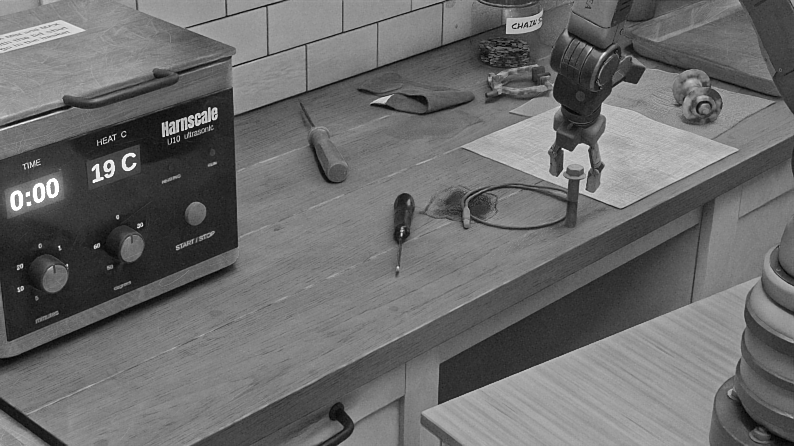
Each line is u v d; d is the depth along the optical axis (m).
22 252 1.456
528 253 1.753
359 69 2.272
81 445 1.384
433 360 1.669
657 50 2.346
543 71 2.240
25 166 1.425
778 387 1.455
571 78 1.590
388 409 1.650
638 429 1.584
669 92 2.237
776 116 2.159
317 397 1.504
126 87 1.491
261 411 1.448
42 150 1.433
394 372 1.622
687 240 2.088
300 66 2.177
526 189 1.915
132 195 1.536
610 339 1.753
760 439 1.485
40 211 1.456
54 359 1.520
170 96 1.533
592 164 1.713
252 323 1.593
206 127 1.579
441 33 2.388
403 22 2.311
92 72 1.504
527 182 1.935
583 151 2.024
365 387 1.593
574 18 1.556
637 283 2.180
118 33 1.614
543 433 1.574
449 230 1.804
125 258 1.527
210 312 1.613
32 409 1.436
